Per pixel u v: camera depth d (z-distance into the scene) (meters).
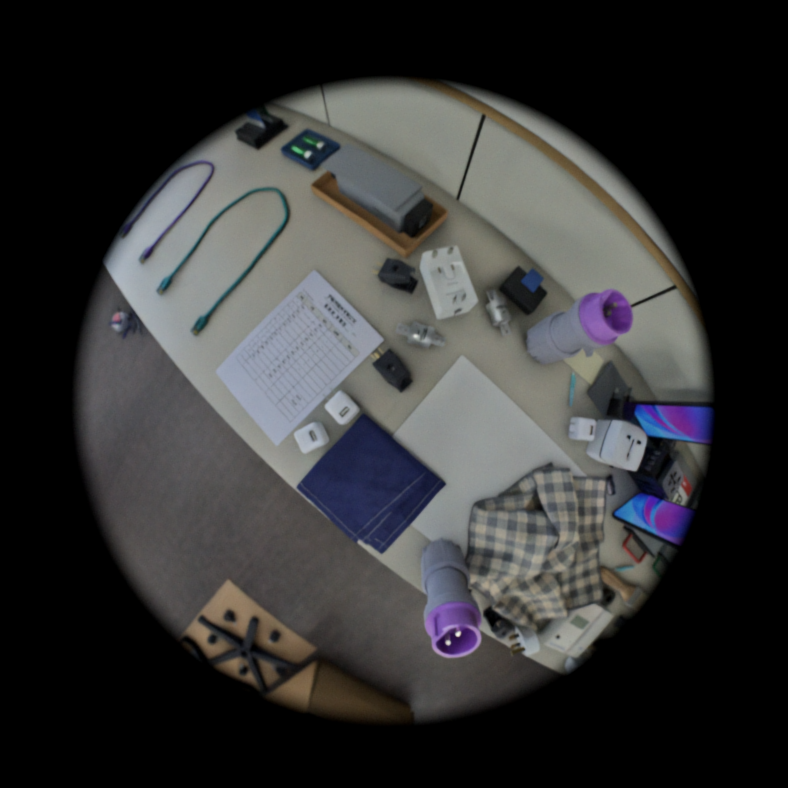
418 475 0.370
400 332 0.367
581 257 0.320
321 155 0.391
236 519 1.175
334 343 0.382
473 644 0.212
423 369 0.383
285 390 0.379
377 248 0.388
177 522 1.169
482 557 0.357
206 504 1.175
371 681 1.150
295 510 1.181
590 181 0.200
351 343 0.381
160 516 1.168
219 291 0.384
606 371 0.378
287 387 0.379
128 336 1.197
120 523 1.161
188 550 1.165
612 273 0.298
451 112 0.256
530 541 0.325
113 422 1.181
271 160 0.393
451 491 0.376
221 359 0.380
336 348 0.381
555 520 0.327
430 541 0.375
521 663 1.160
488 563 0.346
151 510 1.168
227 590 1.154
